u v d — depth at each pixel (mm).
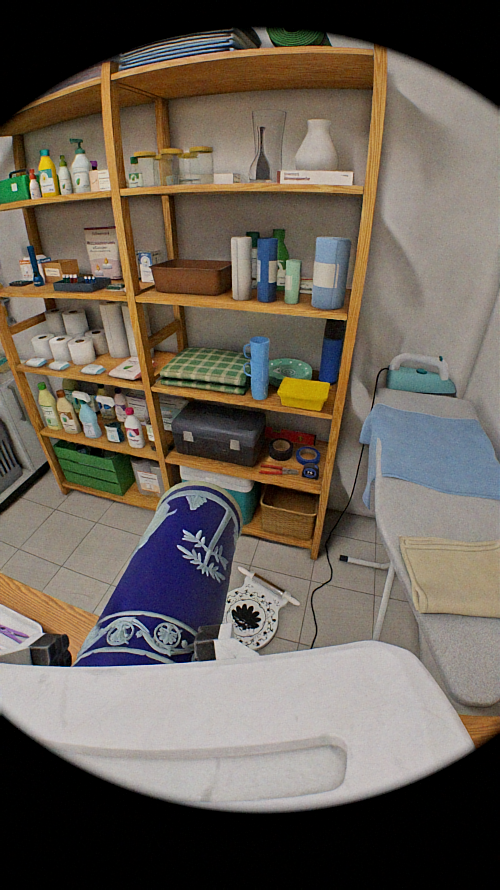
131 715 70
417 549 692
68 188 1060
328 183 852
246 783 51
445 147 963
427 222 1101
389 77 890
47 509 1905
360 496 1844
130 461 1903
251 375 1254
